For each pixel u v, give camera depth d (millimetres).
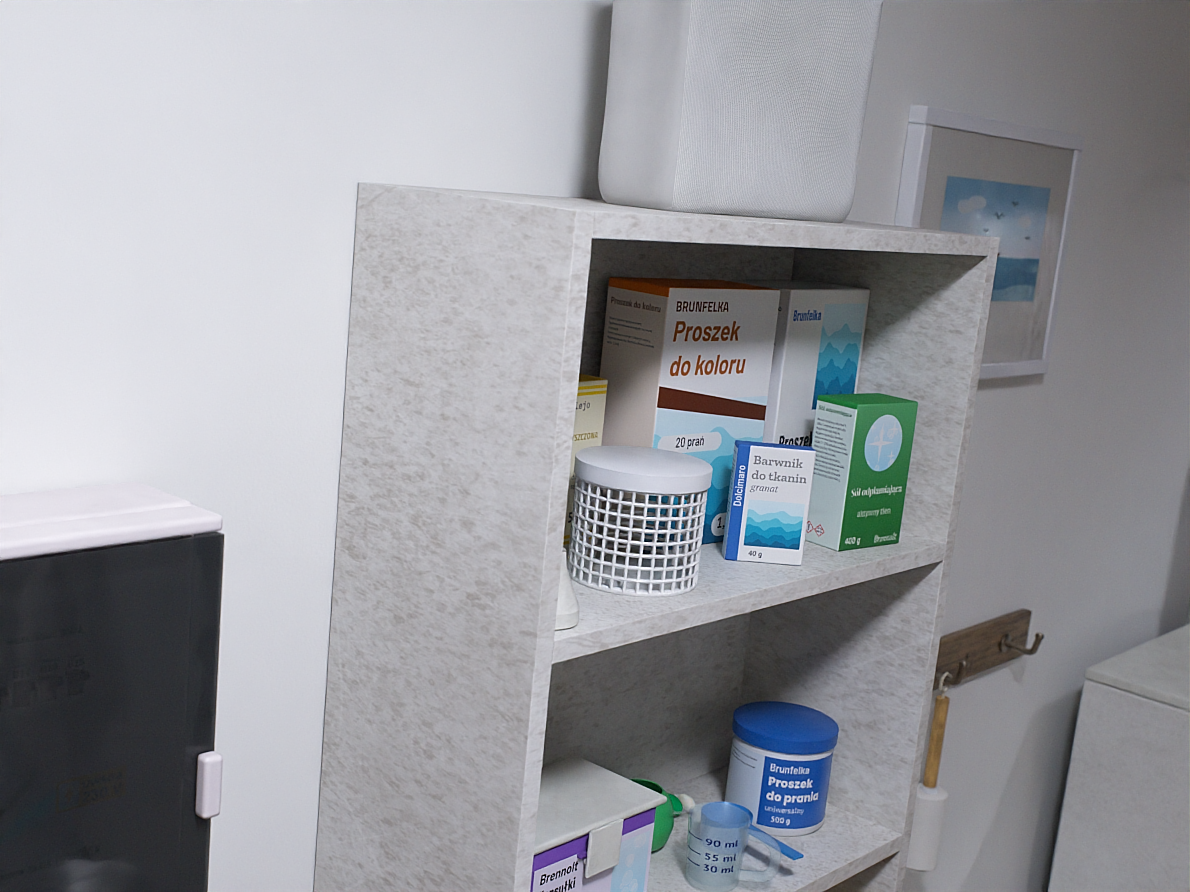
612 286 1307
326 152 1097
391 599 1137
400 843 1155
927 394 1466
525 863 1077
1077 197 2047
